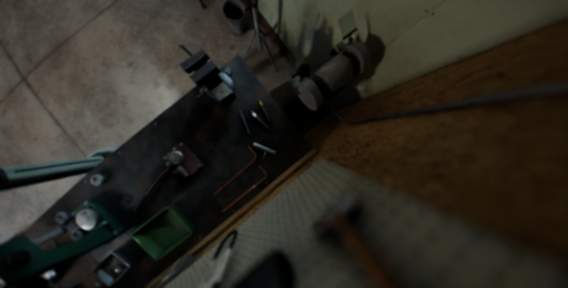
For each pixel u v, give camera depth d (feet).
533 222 0.379
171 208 2.288
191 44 5.051
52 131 4.575
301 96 2.408
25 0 4.207
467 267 0.363
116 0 4.653
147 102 4.955
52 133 4.578
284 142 2.630
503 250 0.338
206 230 2.525
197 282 1.288
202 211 2.503
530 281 0.269
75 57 4.572
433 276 0.396
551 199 0.382
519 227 0.394
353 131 2.151
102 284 2.331
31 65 4.373
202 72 1.821
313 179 1.512
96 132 4.777
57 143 4.615
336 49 2.358
